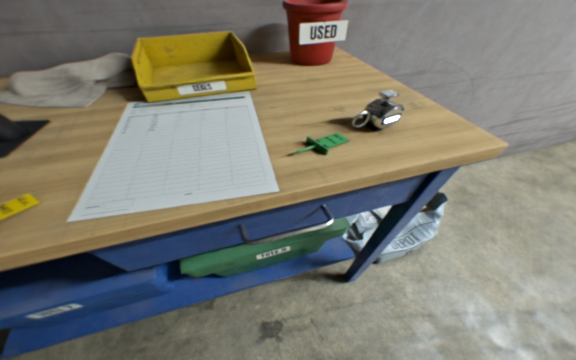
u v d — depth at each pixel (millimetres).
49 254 231
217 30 560
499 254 1123
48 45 496
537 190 1414
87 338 893
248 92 450
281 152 318
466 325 914
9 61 499
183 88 417
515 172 1528
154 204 254
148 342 883
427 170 319
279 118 381
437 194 1142
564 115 1406
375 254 722
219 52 555
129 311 798
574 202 1346
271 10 559
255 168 294
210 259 654
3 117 325
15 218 243
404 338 885
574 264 1085
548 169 1545
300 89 459
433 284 1026
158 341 885
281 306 968
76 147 330
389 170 291
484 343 872
